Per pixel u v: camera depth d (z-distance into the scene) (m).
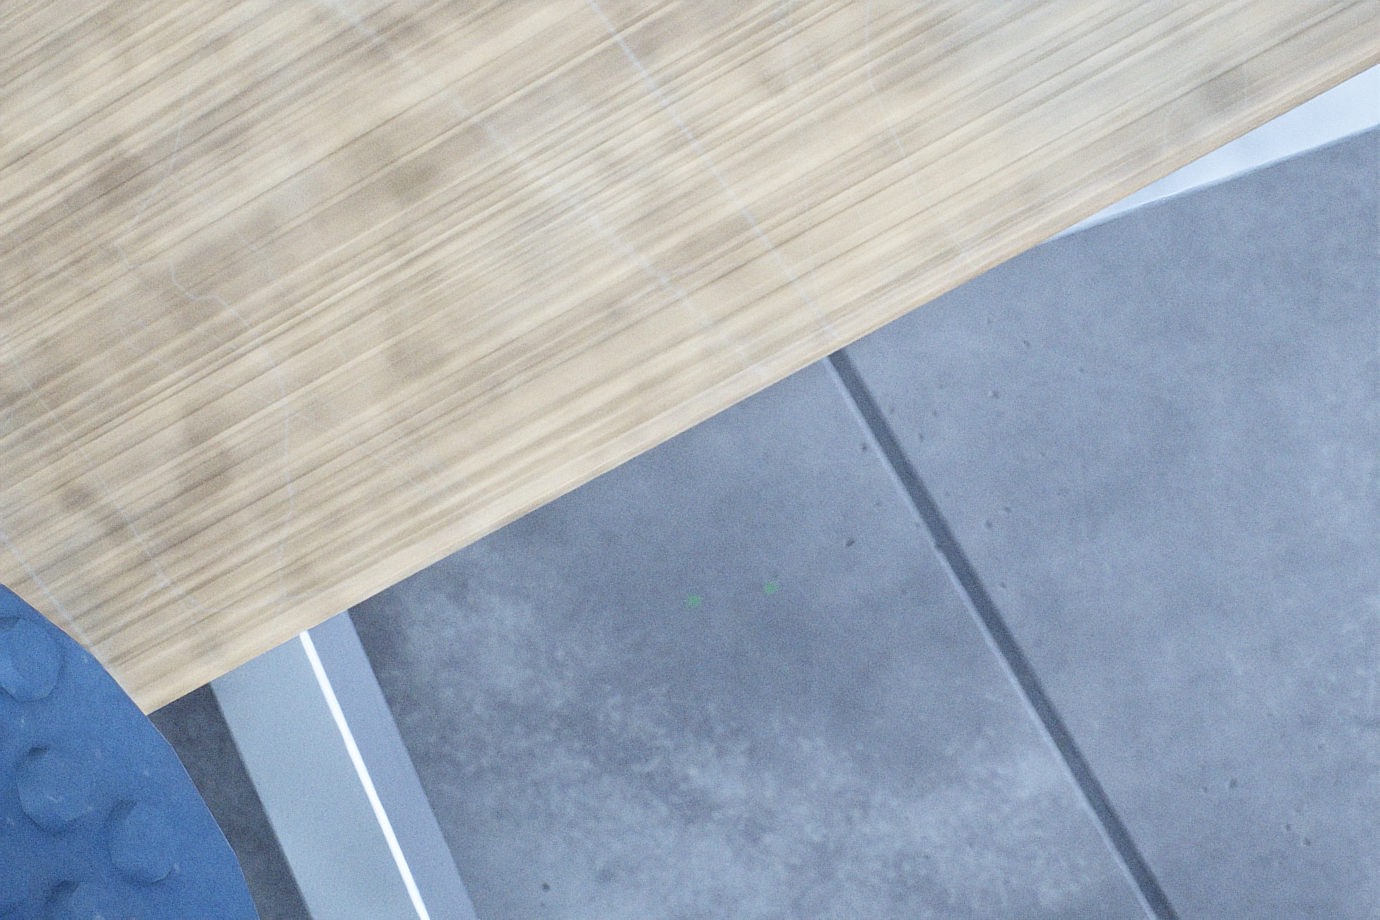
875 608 1.196
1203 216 1.137
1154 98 0.222
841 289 0.230
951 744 1.203
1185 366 1.151
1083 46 0.222
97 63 0.237
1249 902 1.194
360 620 1.238
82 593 0.247
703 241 0.231
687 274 0.232
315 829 1.106
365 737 1.105
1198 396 1.152
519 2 0.229
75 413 0.244
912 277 0.229
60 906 0.121
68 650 0.127
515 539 1.217
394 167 0.234
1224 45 0.220
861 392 1.177
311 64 0.234
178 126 0.237
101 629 0.248
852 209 0.228
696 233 0.231
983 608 1.187
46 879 0.122
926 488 1.181
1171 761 1.187
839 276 0.230
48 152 0.239
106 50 0.236
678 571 1.208
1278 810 1.184
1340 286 1.133
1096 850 1.201
